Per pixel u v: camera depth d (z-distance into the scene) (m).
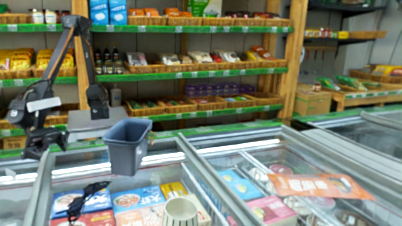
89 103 1.371
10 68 1.945
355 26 3.294
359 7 2.729
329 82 2.850
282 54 3.053
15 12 2.136
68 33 1.036
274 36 2.814
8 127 1.944
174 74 2.215
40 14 1.820
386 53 3.339
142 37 2.507
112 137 0.876
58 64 0.918
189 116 2.371
